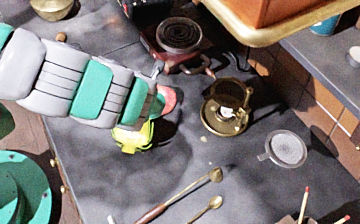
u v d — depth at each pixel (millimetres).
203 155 933
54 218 1652
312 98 951
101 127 558
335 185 897
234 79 973
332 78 675
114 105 567
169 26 1152
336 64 698
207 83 1088
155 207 820
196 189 873
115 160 912
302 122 1013
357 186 898
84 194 853
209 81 1093
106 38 1191
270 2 188
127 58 1138
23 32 529
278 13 198
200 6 1293
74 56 527
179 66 1080
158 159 920
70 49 527
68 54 524
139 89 609
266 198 867
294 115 1027
